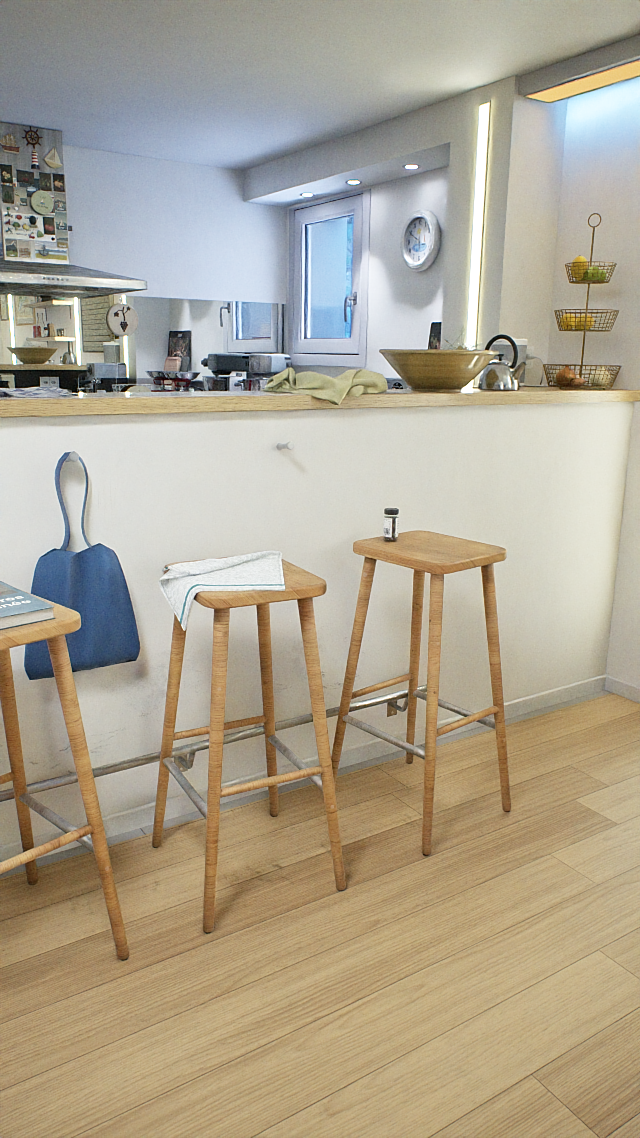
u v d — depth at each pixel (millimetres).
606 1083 1549
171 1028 1659
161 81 3186
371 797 2537
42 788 2079
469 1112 1485
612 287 3146
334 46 2796
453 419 2671
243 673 2445
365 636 2666
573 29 2620
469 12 2503
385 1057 1598
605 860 2237
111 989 1758
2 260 3881
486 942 1917
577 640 3247
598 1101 1511
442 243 3871
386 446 2550
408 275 4094
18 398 1952
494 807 2491
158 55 2907
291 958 1856
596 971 1831
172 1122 1457
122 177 4379
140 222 4478
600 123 3103
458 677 2934
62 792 2216
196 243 4668
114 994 1744
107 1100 1497
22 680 2094
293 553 2450
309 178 4201
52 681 2136
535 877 2159
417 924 1974
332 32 2675
